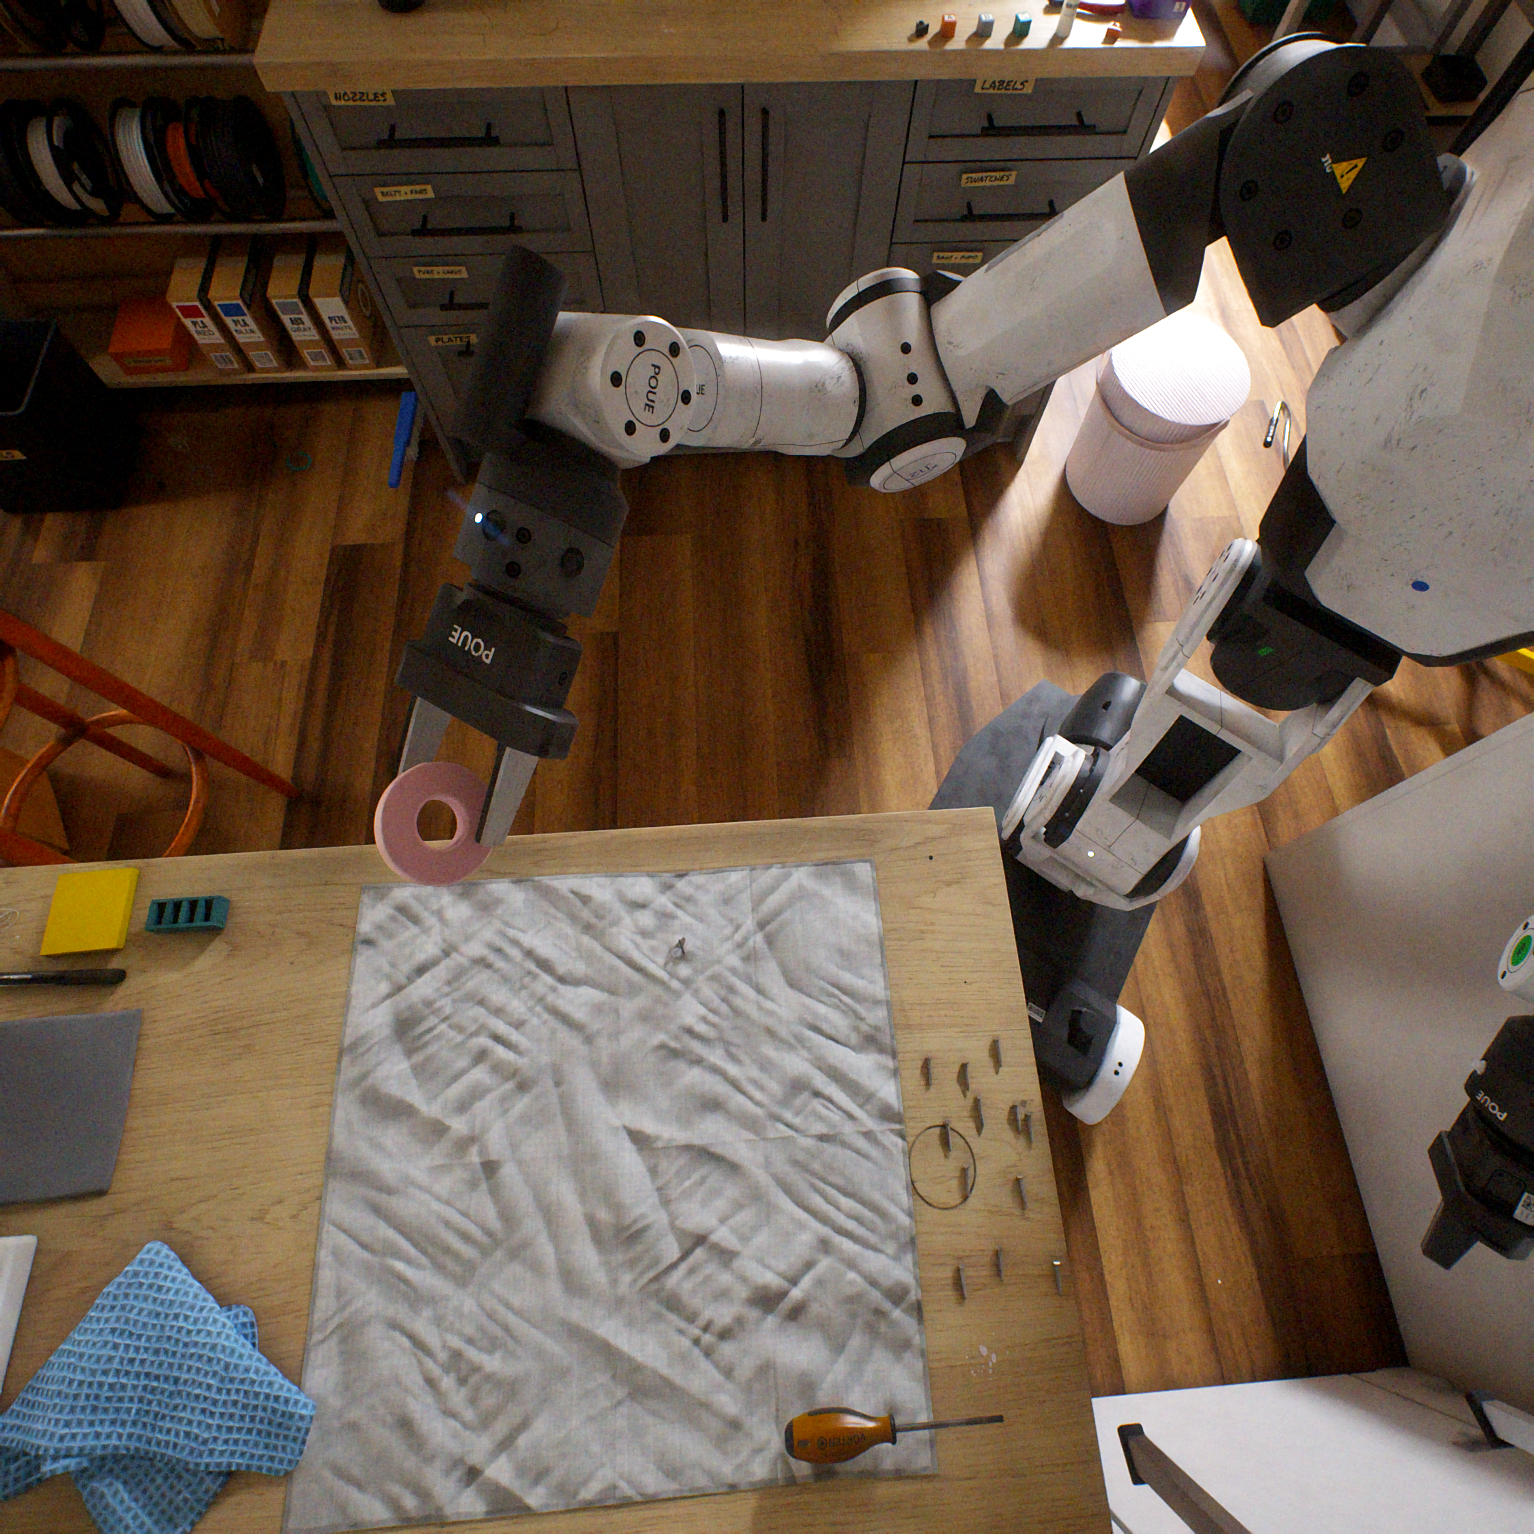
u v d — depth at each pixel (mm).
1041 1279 730
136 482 2013
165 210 1711
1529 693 1880
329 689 1816
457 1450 674
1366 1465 1034
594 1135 764
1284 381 2221
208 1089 772
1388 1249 1427
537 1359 699
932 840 878
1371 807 1419
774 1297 719
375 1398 687
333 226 1769
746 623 1902
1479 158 462
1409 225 444
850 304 589
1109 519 2025
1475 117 496
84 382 1880
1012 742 1618
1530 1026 648
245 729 1776
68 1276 715
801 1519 664
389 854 467
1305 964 1605
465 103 1300
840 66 1247
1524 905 1150
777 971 822
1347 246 458
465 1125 764
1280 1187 1489
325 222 1765
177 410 2099
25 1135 753
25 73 1652
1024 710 1644
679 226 1500
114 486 1962
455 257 1515
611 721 1802
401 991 808
